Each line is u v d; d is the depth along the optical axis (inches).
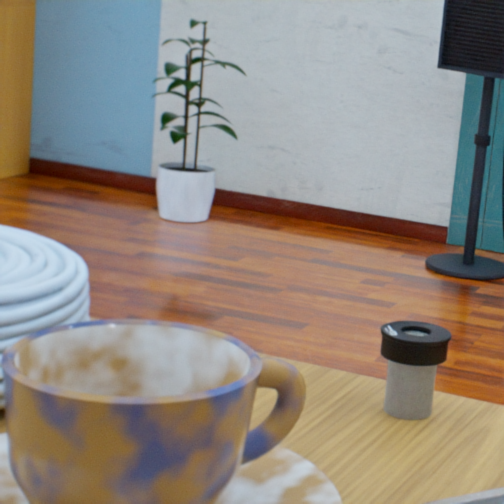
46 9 177.45
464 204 166.74
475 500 19.75
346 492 19.96
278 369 18.04
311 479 18.66
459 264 154.98
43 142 180.97
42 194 169.56
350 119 169.24
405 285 145.00
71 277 22.53
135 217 162.68
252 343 118.24
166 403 15.45
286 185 173.05
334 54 168.31
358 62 167.68
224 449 16.37
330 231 167.66
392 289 142.64
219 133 174.21
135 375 18.35
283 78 170.62
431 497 20.14
